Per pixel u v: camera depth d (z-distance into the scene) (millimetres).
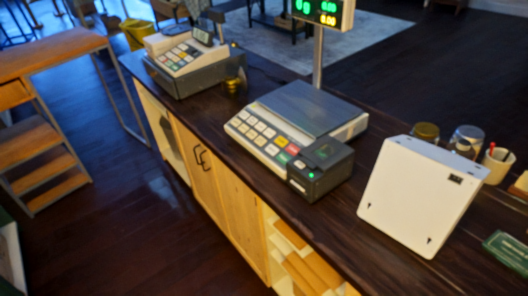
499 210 888
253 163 1134
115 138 2943
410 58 3568
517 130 2488
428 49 3693
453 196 709
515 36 3730
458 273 765
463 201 697
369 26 4390
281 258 1390
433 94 2979
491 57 3407
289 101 1204
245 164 1134
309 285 1269
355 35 4200
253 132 1143
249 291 1718
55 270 1935
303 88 1268
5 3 4628
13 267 1854
